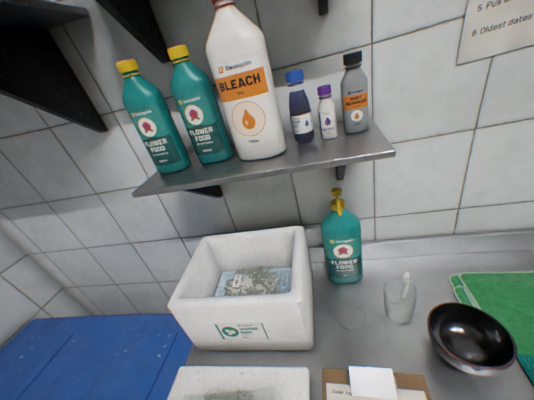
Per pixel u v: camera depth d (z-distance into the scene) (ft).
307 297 1.809
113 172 2.331
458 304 1.631
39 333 2.911
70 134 2.169
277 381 1.636
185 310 1.745
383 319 1.912
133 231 2.734
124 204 2.533
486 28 1.424
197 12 1.562
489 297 1.830
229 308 1.668
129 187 2.403
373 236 2.330
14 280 3.083
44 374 2.448
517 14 1.384
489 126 1.693
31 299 3.217
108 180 2.391
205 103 1.479
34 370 2.503
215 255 2.411
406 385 1.539
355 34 1.513
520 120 1.654
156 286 3.246
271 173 1.381
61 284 3.521
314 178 2.085
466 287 1.942
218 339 1.911
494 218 2.061
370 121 1.653
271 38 1.582
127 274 3.188
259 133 1.431
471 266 2.110
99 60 1.801
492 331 1.536
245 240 2.257
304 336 1.748
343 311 2.045
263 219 2.396
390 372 1.567
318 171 2.045
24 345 2.805
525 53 1.472
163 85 1.833
